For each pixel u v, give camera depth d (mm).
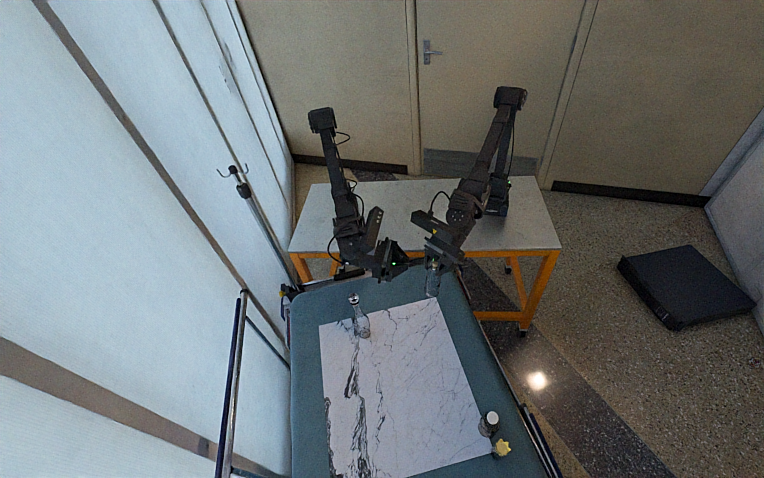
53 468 475
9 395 442
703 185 2249
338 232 754
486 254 1355
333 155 997
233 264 1267
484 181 830
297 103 2770
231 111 1677
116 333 642
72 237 594
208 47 1549
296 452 918
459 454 873
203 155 1225
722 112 1924
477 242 1354
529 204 1476
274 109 2887
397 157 2855
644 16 1730
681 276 1896
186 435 773
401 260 868
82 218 625
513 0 1860
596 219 2373
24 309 485
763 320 1730
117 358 630
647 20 1737
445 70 2239
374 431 929
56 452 484
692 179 2242
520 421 926
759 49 1687
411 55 2221
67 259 574
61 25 676
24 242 507
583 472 1403
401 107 2511
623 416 1528
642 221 2318
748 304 1744
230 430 746
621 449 1445
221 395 970
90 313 594
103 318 620
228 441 730
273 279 1739
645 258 2003
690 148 2110
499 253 1345
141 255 765
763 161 1893
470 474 843
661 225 2277
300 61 2493
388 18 2103
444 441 896
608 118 2130
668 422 1496
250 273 1425
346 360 1078
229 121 1608
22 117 551
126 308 682
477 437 895
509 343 1815
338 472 872
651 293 1841
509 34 1981
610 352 1730
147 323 733
